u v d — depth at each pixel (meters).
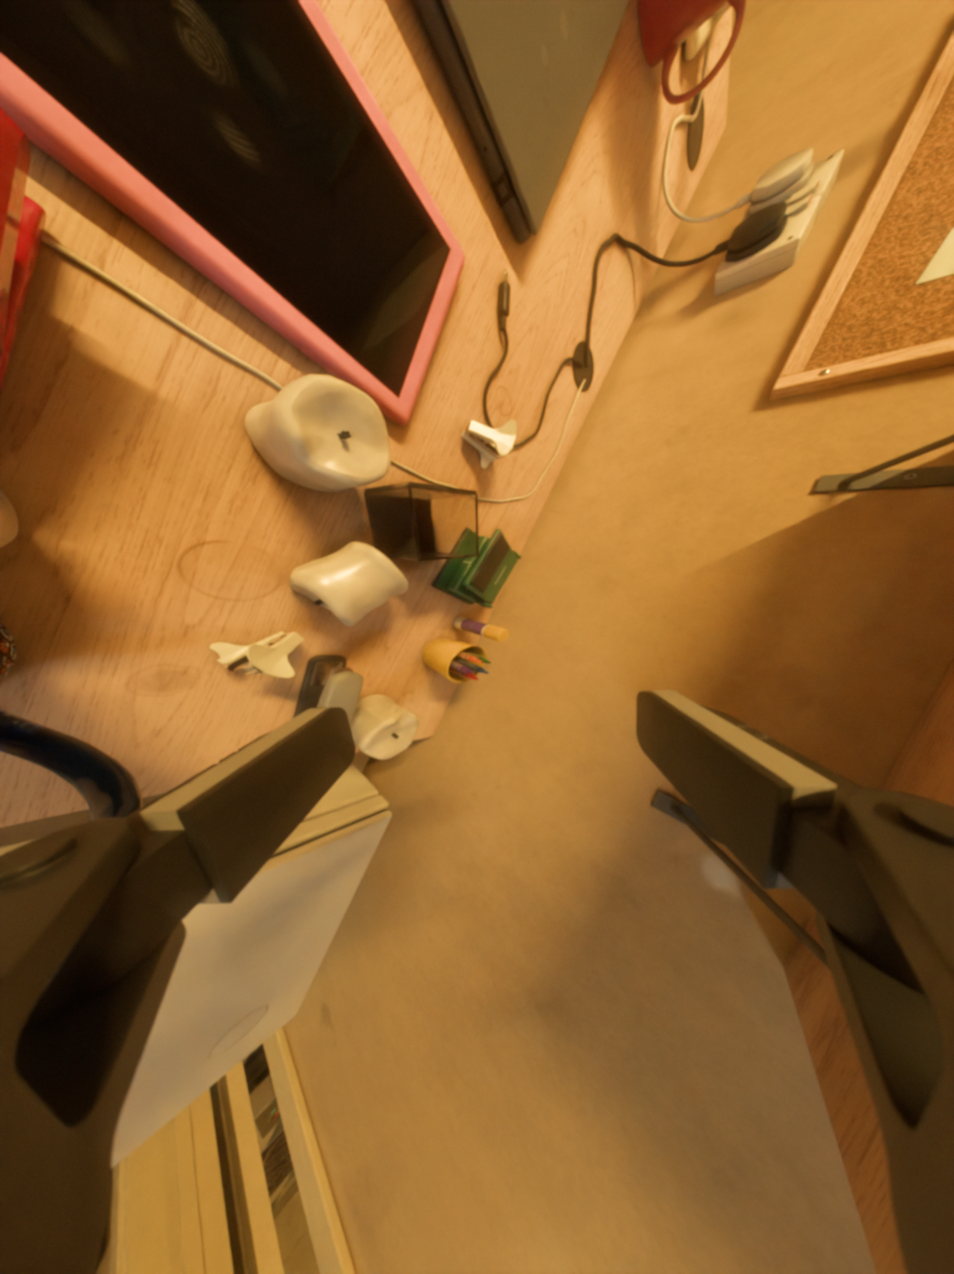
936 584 0.242
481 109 0.214
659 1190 0.248
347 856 0.359
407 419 0.259
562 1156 0.287
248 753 0.051
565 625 0.424
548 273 0.323
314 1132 0.457
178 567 0.200
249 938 0.295
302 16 0.148
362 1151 0.405
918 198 0.302
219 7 0.132
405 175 0.197
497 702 0.458
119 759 0.215
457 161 0.228
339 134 0.171
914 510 0.259
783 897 0.248
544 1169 0.293
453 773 0.473
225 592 0.223
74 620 0.177
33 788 0.190
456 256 0.238
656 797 0.311
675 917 0.283
